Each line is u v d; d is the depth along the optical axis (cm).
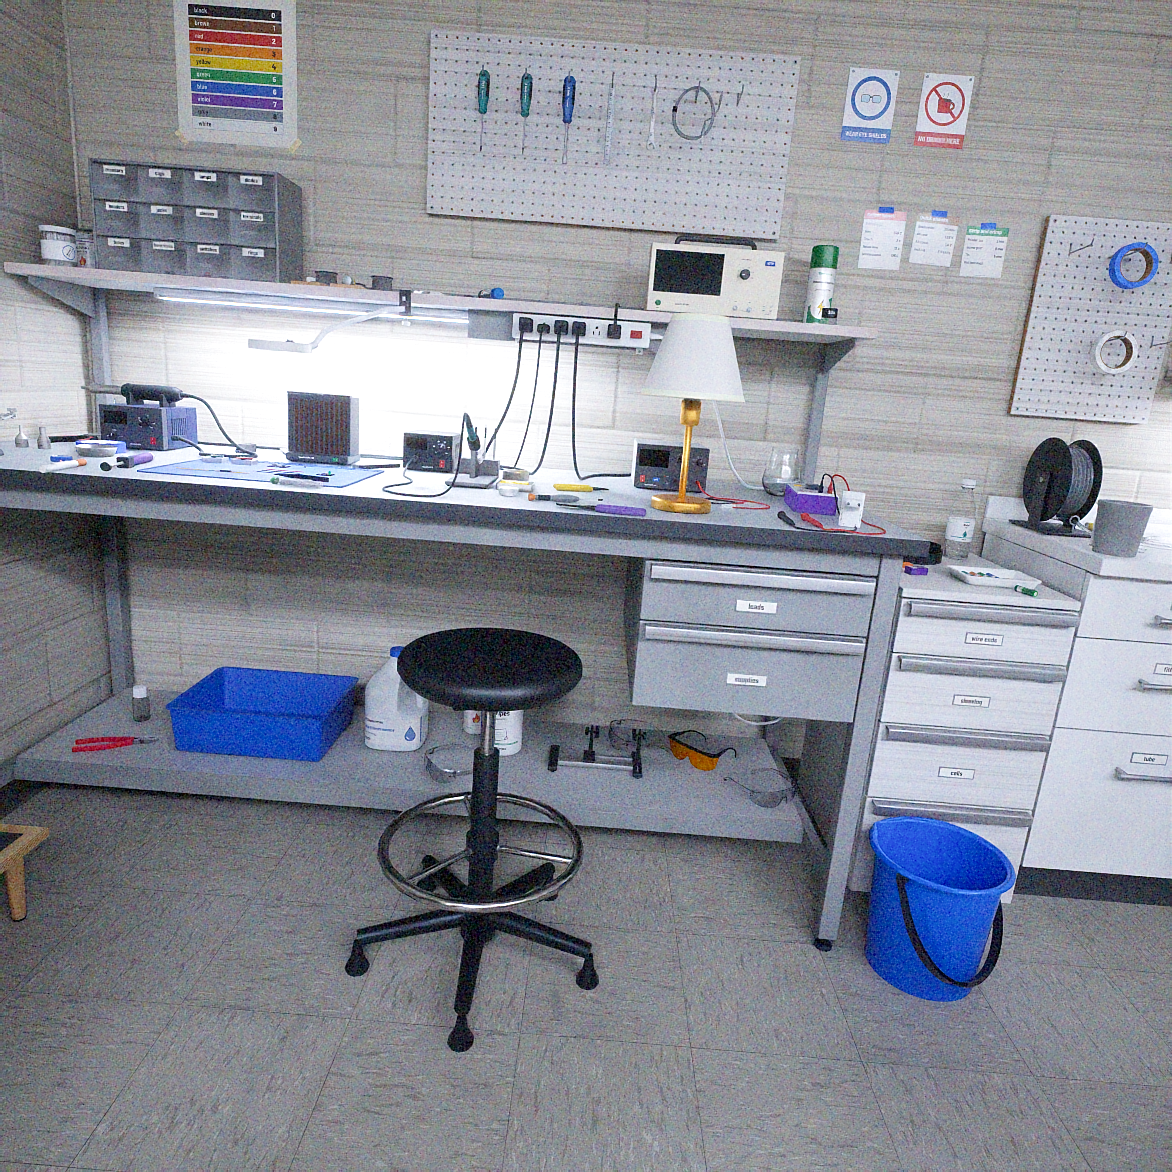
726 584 149.8
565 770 201.0
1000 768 177.6
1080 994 161.5
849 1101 132.5
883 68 191.7
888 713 175.1
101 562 225.3
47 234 184.4
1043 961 170.6
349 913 168.9
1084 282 199.7
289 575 226.3
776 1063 139.0
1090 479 191.8
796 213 199.9
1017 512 214.8
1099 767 179.0
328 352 211.2
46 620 204.3
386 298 178.9
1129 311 201.1
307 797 187.3
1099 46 189.4
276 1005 143.2
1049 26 188.7
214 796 210.0
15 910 158.0
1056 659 171.1
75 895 167.9
